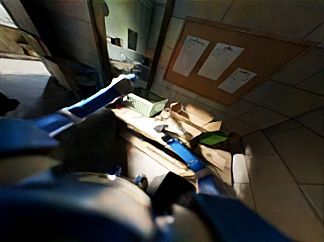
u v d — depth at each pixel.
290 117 0.663
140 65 4.297
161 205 0.927
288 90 0.589
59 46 1.741
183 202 0.744
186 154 0.443
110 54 3.197
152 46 3.823
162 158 1.203
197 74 0.800
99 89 1.959
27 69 2.405
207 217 0.120
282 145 0.559
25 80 2.012
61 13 1.208
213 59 0.683
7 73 2.031
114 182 0.196
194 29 0.639
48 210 0.071
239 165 0.682
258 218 0.129
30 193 0.082
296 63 0.514
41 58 2.128
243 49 0.578
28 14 1.331
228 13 0.530
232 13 0.523
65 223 0.069
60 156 1.065
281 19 0.460
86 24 1.104
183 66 0.819
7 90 1.639
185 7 0.603
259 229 0.110
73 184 0.129
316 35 0.439
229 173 0.632
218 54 0.652
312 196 0.331
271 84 0.612
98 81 1.774
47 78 2.328
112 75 1.767
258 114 0.751
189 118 0.836
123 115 0.813
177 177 0.837
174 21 0.674
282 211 0.356
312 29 0.435
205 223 0.120
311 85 0.532
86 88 1.582
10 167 0.107
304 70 0.514
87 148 1.223
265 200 0.419
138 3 2.718
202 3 0.557
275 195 0.407
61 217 0.070
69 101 1.868
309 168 0.394
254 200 0.450
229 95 0.770
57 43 1.714
